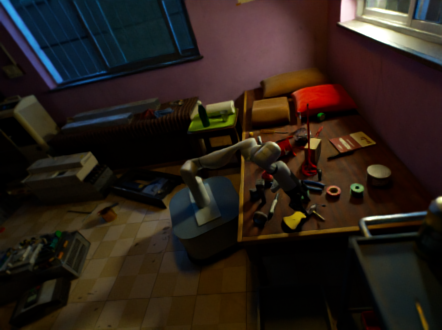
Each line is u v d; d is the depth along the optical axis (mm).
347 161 1236
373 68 1319
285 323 1148
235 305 1263
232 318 1215
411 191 1003
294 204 901
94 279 1575
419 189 1003
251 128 1741
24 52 2250
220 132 1897
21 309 1375
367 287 523
